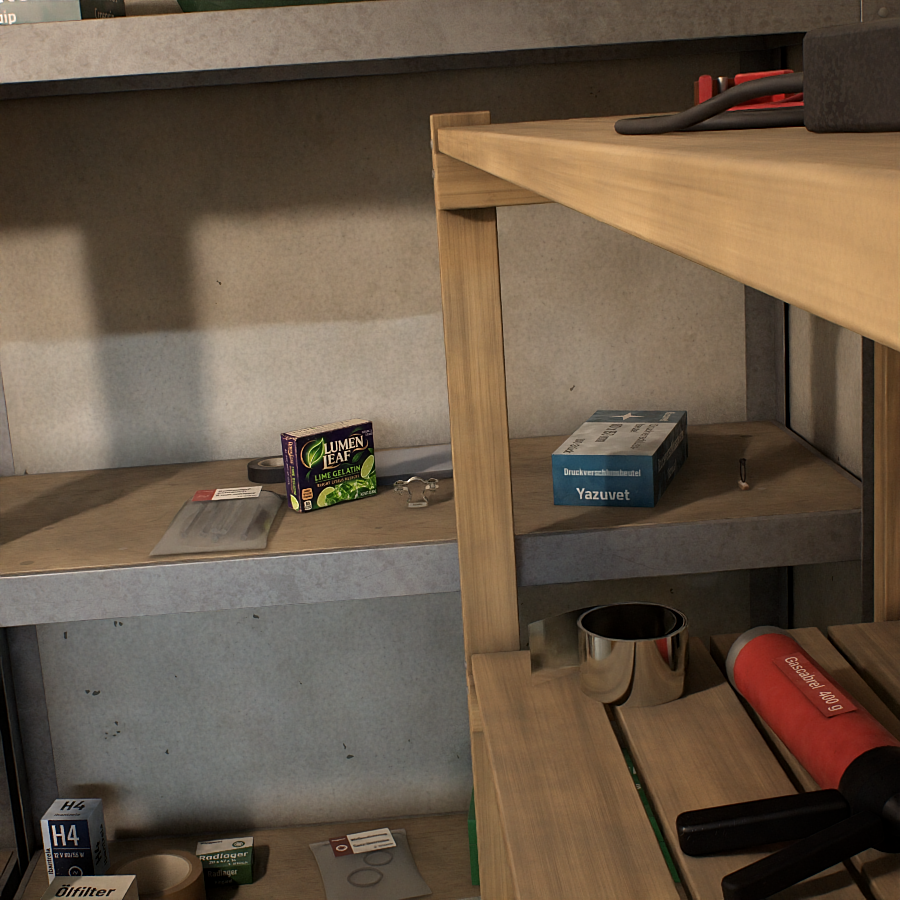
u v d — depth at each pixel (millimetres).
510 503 1148
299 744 1670
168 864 1533
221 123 1513
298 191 1532
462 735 1678
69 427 1575
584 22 1135
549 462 1475
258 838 1660
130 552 1254
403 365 1579
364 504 1361
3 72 1122
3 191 1517
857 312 152
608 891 804
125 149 1514
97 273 1540
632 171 278
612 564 1235
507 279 1564
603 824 880
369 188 1535
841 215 155
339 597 1229
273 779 1678
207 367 1568
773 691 954
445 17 1129
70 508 1418
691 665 1118
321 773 1679
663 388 1599
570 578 1236
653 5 1135
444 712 1670
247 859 1565
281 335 1565
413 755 1680
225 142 1517
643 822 879
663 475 1326
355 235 1545
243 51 1127
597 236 1559
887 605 1183
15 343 1552
